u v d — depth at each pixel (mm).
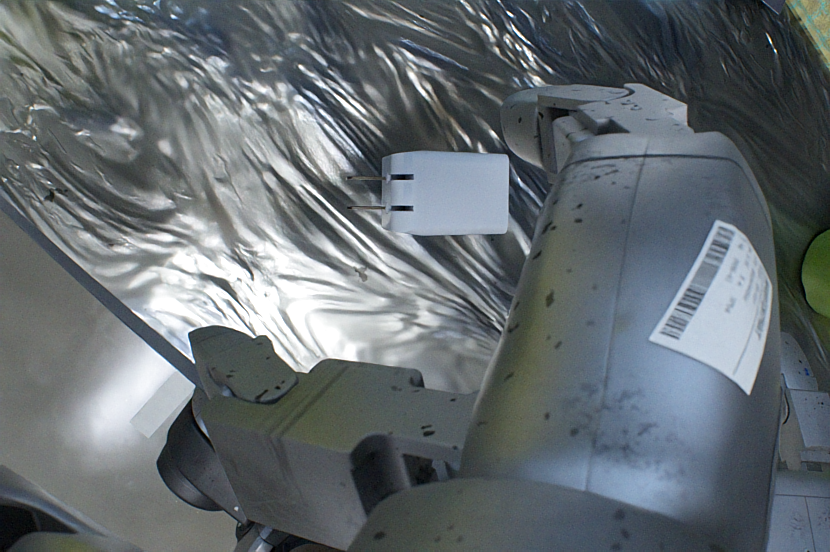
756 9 429
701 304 74
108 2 332
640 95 152
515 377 79
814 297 454
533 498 57
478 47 385
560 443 69
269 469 108
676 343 72
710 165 95
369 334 393
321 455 99
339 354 390
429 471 121
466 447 78
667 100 143
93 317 1134
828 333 482
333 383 114
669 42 415
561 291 83
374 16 368
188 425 526
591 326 78
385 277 390
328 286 383
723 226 81
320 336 386
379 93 375
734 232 81
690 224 83
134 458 1184
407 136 382
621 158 104
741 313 74
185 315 365
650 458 65
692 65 422
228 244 366
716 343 71
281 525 117
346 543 109
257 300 374
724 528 62
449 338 405
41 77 328
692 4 416
